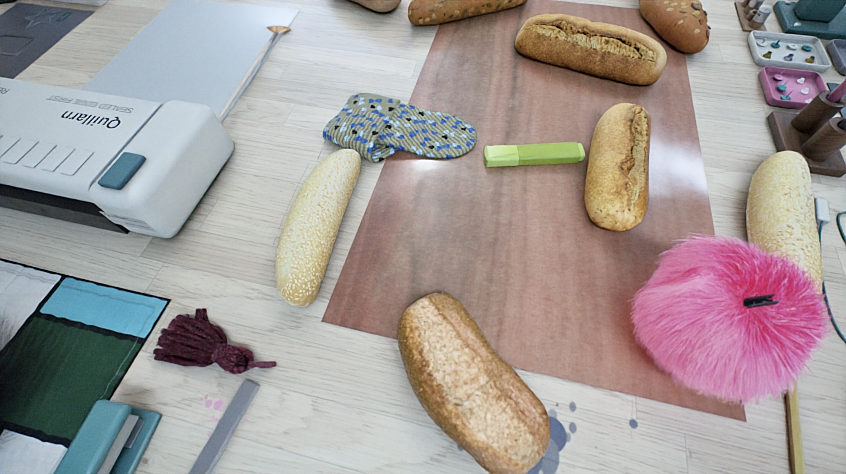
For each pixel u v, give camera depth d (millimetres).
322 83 544
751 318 256
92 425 283
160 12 651
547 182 441
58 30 628
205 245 408
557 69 547
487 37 591
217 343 338
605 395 323
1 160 381
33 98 429
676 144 467
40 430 317
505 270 384
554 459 299
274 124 503
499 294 370
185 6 660
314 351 347
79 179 366
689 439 304
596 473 294
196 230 418
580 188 435
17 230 423
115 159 376
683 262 296
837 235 398
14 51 600
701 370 277
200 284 384
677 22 543
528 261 388
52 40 613
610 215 379
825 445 300
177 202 394
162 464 303
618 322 354
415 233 409
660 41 577
